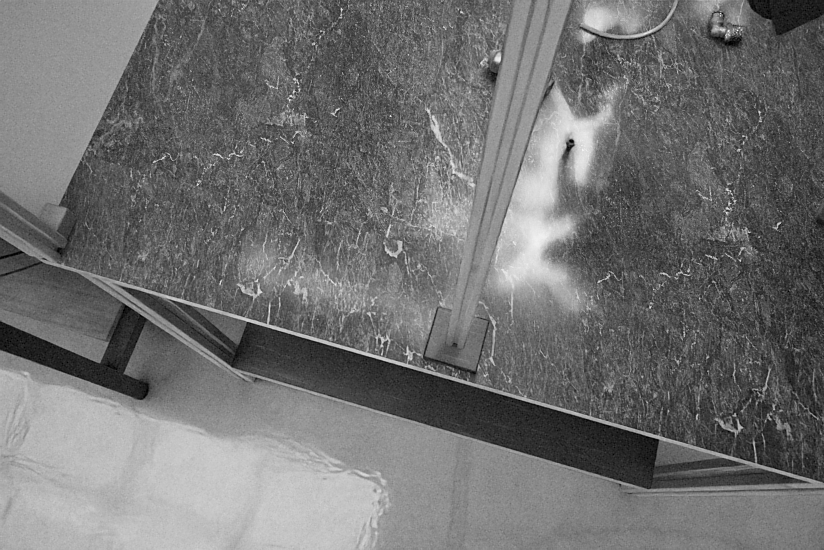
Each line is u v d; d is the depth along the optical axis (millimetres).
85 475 1579
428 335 763
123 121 844
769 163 829
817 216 804
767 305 775
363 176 822
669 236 800
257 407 1628
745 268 788
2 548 1530
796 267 789
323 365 1422
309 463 1589
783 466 721
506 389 745
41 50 711
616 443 1376
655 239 799
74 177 821
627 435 1380
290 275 784
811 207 812
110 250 793
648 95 858
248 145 835
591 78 865
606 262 790
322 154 831
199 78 863
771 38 884
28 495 1565
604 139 839
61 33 733
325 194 815
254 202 812
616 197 815
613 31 887
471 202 812
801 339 763
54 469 1583
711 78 866
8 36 661
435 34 884
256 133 840
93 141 836
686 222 806
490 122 305
